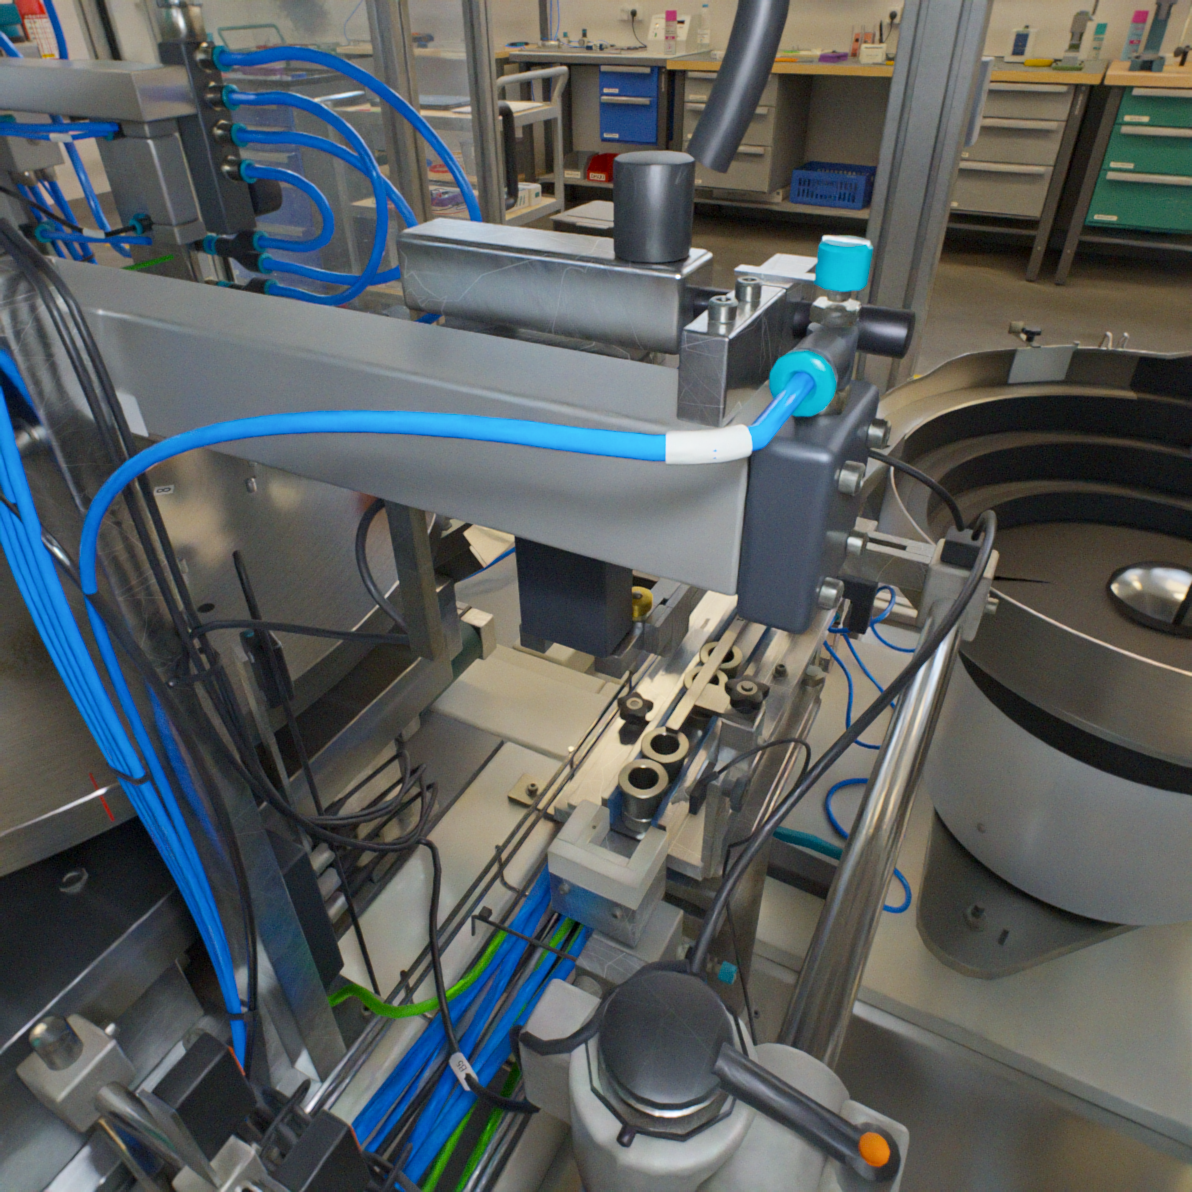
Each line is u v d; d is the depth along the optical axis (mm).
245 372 213
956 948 735
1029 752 708
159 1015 452
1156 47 3676
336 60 533
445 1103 439
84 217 5524
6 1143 387
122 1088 308
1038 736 686
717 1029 247
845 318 150
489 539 548
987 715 741
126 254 698
